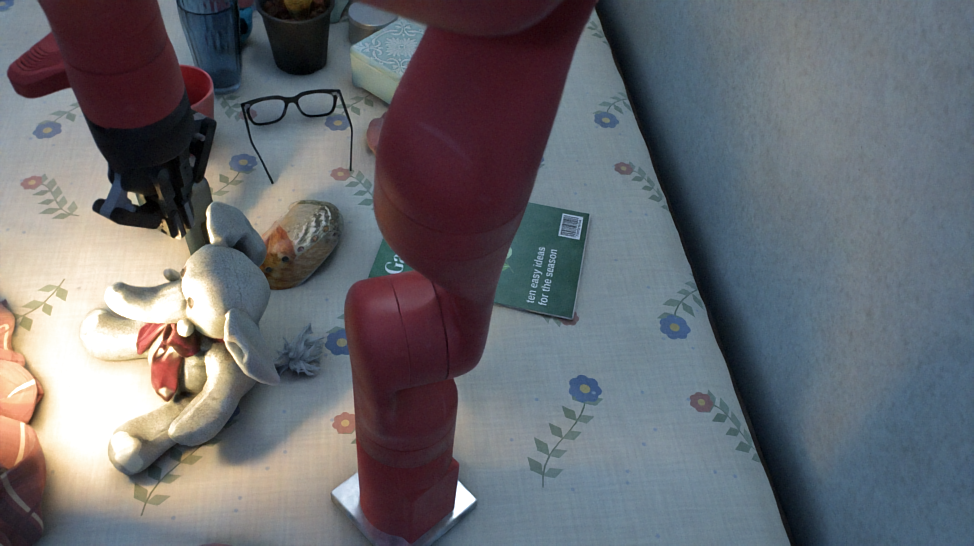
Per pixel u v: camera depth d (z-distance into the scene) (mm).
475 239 486
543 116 435
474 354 666
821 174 977
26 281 1080
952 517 779
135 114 608
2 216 1154
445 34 424
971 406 749
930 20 782
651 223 1232
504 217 478
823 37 962
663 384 1048
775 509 967
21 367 921
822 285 985
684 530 924
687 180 1378
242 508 906
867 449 908
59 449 935
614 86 1445
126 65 575
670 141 1446
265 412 982
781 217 1074
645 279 1159
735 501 953
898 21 828
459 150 439
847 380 941
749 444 1017
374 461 779
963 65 742
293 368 988
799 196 1028
